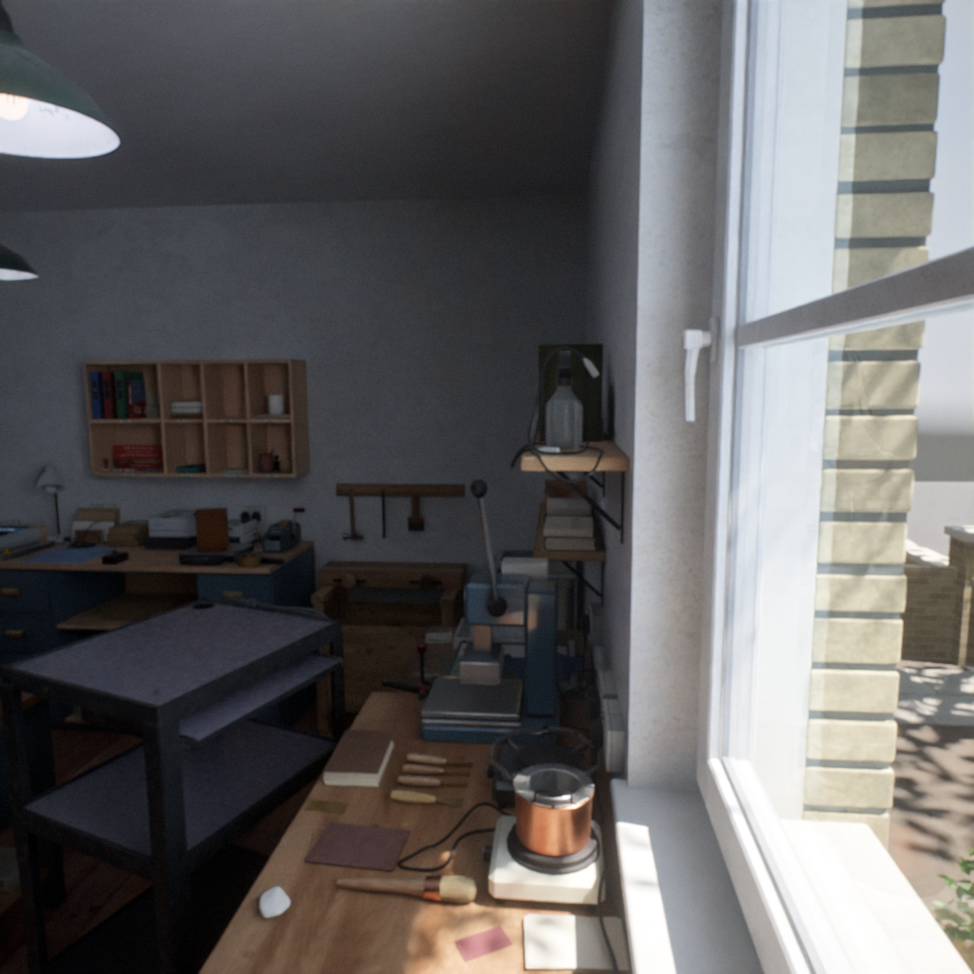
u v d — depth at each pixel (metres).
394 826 1.424
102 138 1.415
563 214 3.749
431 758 1.650
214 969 1.076
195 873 2.361
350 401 3.991
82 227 4.018
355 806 1.493
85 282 4.057
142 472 3.954
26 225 4.049
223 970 1.074
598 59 2.206
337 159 3.155
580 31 2.032
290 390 3.790
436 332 3.894
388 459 4.012
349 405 3.995
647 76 1.173
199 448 4.107
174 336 4.045
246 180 3.465
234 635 2.077
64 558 3.691
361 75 2.309
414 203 3.818
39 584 3.627
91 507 4.194
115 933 2.103
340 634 2.184
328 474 4.058
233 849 2.482
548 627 1.769
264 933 1.147
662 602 1.283
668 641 1.291
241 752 2.184
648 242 1.206
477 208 3.789
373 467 4.027
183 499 4.166
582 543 2.009
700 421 1.235
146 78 2.321
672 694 1.302
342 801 1.511
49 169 3.272
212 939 2.078
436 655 2.661
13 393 4.187
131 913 2.183
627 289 1.414
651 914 1.015
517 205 3.766
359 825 1.421
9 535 3.793
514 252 3.799
